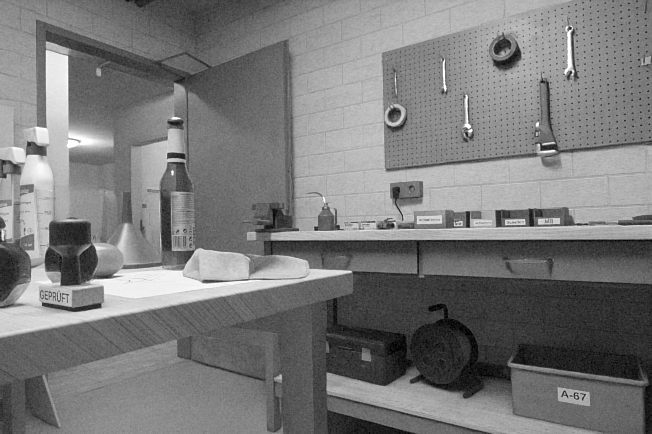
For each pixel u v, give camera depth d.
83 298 0.312
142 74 4.132
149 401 2.309
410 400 1.640
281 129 2.506
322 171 2.521
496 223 1.793
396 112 2.233
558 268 1.288
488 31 1.975
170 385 2.545
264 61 2.592
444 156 2.088
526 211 1.866
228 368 2.772
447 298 2.097
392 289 2.263
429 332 1.750
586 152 1.773
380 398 1.665
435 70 2.116
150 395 2.395
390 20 2.279
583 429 1.380
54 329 0.266
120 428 1.996
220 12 3.021
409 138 2.191
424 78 2.148
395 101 2.236
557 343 1.829
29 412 2.197
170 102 4.931
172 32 3.014
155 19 2.906
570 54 1.769
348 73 2.424
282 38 2.699
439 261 1.495
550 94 1.830
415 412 1.546
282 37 2.699
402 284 2.231
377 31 2.324
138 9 2.802
